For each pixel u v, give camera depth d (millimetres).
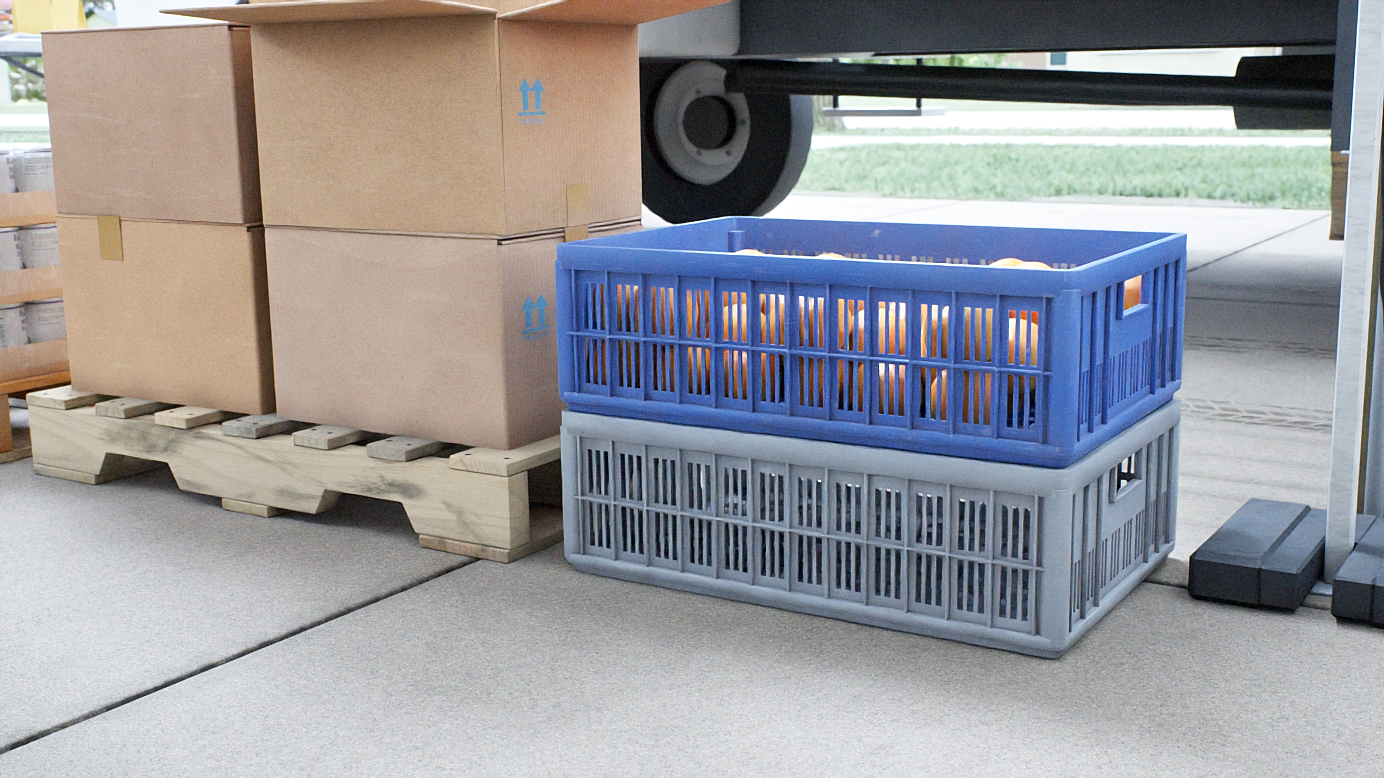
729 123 5824
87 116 2214
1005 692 1447
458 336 1911
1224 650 1544
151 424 2169
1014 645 1543
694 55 4119
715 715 1406
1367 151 1630
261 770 1308
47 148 2442
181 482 2156
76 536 2001
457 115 1859
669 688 1470
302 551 1921
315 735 1376
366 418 2022
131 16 4627
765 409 1649
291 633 1644
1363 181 1637
